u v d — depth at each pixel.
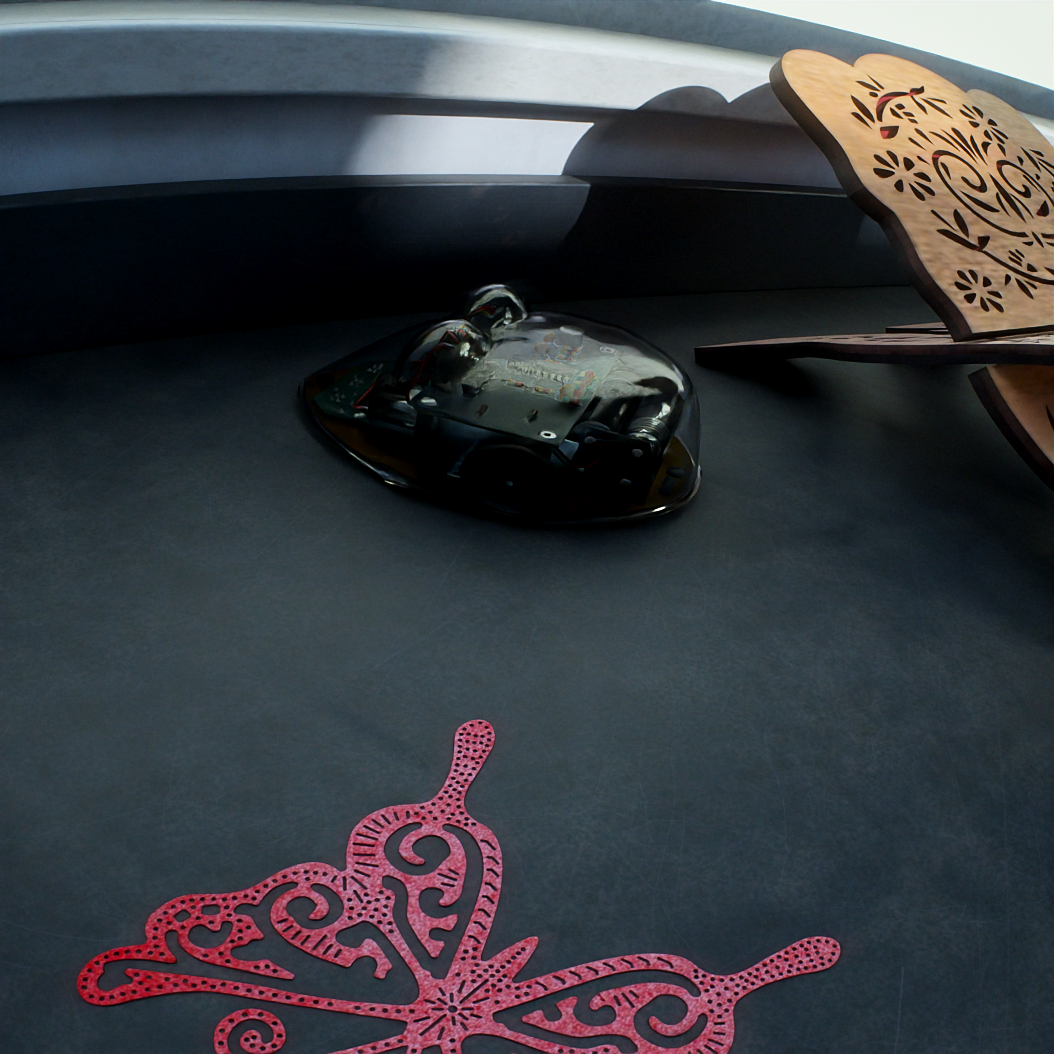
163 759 0.200
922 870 0.205
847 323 0.519
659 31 0.504
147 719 0.208
